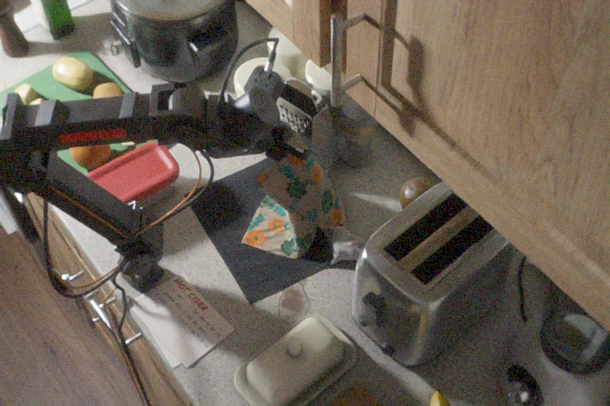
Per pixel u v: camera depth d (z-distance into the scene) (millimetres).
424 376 1382
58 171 1260
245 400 1365
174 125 1153
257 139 1210
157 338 1432
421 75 928
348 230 1505
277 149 1298
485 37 805
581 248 863
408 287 1259
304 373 1327
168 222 1571
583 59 714
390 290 1269
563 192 829
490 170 926
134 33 1688
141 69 1803
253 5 1183
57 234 1954
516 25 761
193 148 1188
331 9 1050
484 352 1405
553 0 708
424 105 964
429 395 1363
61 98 1744
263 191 1606
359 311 1387
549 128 796
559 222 867
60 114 1166
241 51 1168
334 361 1365
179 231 1559
